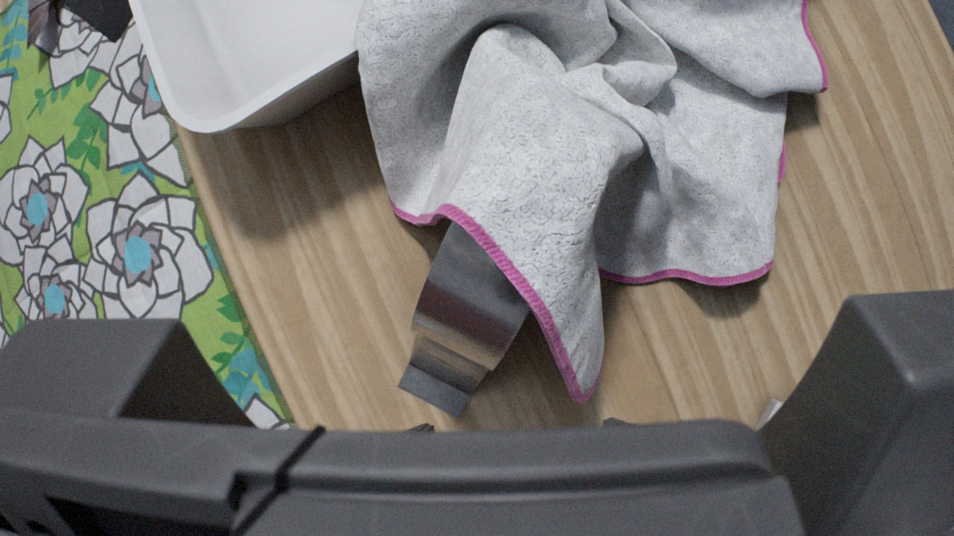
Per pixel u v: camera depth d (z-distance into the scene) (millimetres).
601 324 212
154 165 277
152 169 277
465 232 173
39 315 287
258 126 252
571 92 193
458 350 203
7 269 288
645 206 230
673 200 227
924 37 247
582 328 189
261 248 276
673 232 252
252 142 274
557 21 238
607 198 242
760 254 240
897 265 256
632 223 241
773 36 233
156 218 278
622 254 256
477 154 172
